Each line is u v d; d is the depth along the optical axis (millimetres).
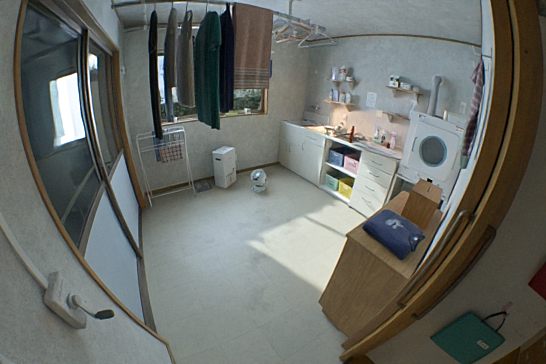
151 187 2491
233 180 2902
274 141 3384
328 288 1073
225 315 1147
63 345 138
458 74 1140
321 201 2552
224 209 2325
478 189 296
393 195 2077
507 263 223
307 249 1781
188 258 1601
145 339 609
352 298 896
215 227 2021
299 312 1191
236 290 1354
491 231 237
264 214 2270
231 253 1707
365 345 635
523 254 171
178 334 949
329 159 2611
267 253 1730
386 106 2092
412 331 546
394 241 725
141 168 2300
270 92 2914
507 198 215
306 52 2902
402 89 1686
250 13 944
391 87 1797
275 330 1062
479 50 793
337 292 1003
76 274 350
